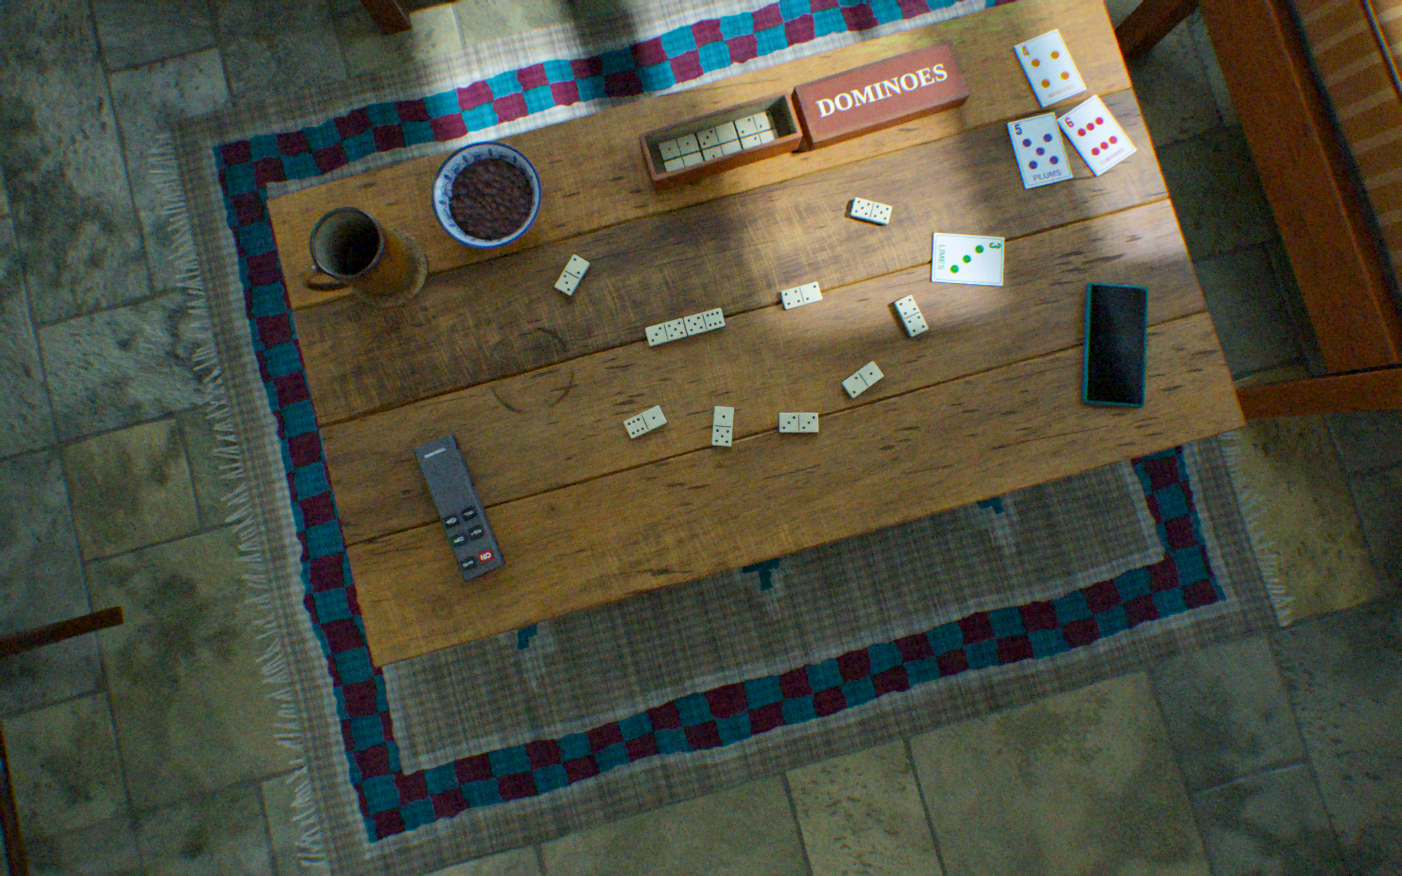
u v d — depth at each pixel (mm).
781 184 835
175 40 1332
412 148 1308
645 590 798
